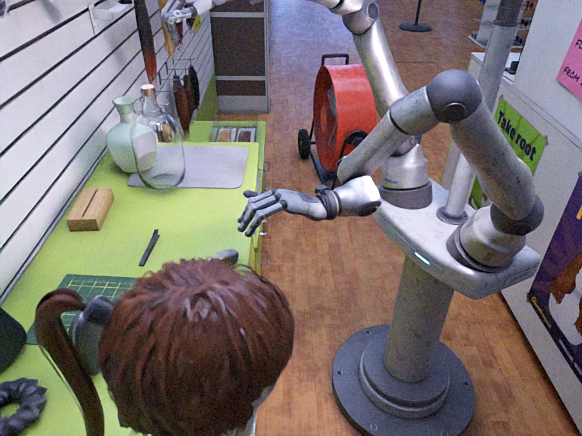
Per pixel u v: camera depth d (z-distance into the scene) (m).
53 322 0.452
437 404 1.589
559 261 1.637
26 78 0.959
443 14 7.504
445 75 0.786
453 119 0.800
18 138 0.952
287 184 2.982
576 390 1.548
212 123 2.663
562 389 1.625
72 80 1.172
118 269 0.956
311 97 4.293
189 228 1.077
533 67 1.811
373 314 2.057
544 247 1.736
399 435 1.546
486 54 1.025
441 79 0.786
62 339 0.473
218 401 0.424
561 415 1.663
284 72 4.899
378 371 1.646
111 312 0.452
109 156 1.370
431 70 5.022
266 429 1.605
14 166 0.916
